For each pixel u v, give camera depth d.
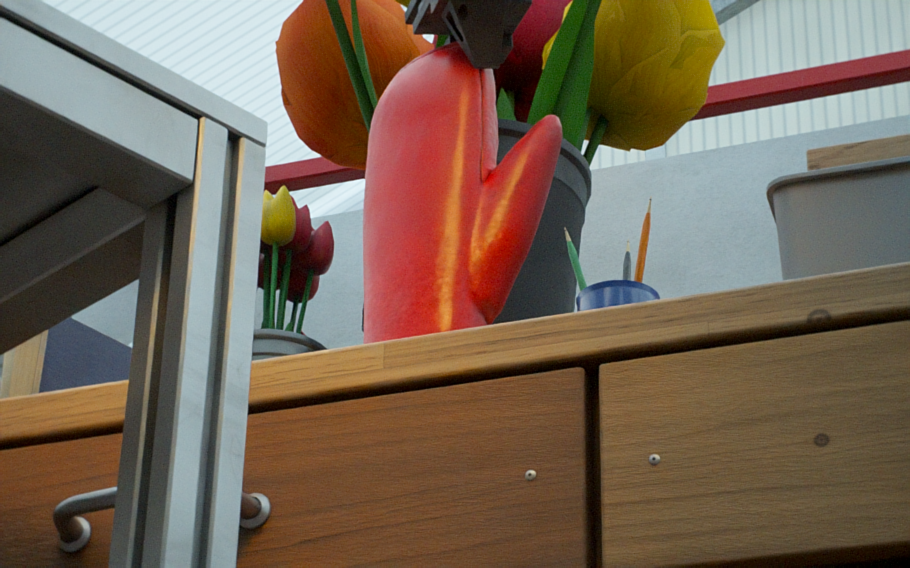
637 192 3.763
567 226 2.224
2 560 1.237
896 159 1.248
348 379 1.215
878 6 4.172
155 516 0.922
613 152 4.216
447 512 1.155
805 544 1.079
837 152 1.288
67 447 1.260
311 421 1.212
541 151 1.375
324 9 2.469
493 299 1.339
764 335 1.146
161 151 0.991
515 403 1.173
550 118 1.391
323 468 1.194
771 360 1.134
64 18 0.974
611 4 2.413
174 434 0.936
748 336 1.148
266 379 1.233
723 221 3.677
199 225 0.989
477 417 1.177
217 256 1.001
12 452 1.271
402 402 1.198
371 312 1.365
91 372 1.574
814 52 4.170
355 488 1.181
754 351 1.140
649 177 3.770
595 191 3.794
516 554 1.129
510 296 2.141
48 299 1.097
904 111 4.041
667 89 2.388
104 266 1.067
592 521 1.139
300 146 4.074
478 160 1.381
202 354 0.963
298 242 2.312
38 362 1.541
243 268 1.000
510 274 1.349
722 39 2.473
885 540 1.066
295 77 2.456
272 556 1.178
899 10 4.151
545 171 1.374
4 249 1.116
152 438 0.957
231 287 0.991
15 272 1.098
